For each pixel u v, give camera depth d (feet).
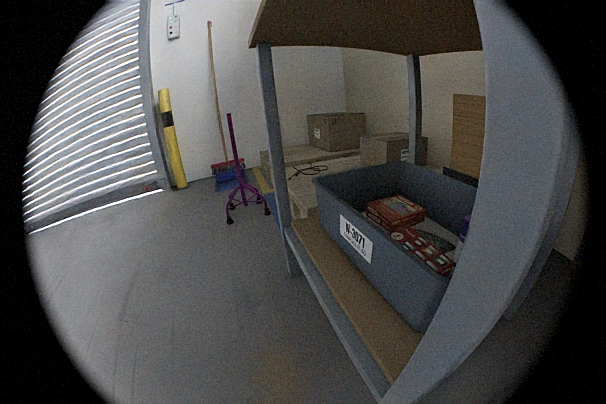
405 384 0.403
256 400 1.005
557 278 1.199
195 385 1.056
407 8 0.696
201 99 4.968
